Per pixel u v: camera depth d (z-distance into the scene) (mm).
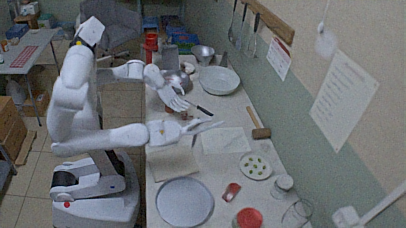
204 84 1568
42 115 2327
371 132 560
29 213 1433
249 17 1470
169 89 1194
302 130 913
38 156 1900
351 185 609
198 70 1717
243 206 852
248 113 1347
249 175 981
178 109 1163
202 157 1067
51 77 2965
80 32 806
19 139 1903
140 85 2965
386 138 507
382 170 507
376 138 540
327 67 774
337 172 681
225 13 1949
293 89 996
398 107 479
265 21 1211
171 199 871
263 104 1285
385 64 524
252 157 1070
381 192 499
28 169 1764
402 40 470
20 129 1944
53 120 721
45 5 4121
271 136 1179
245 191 913
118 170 1288
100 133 838
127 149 2103
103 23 3166
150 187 915
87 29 803
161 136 841
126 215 1228
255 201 871
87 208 1233
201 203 861
